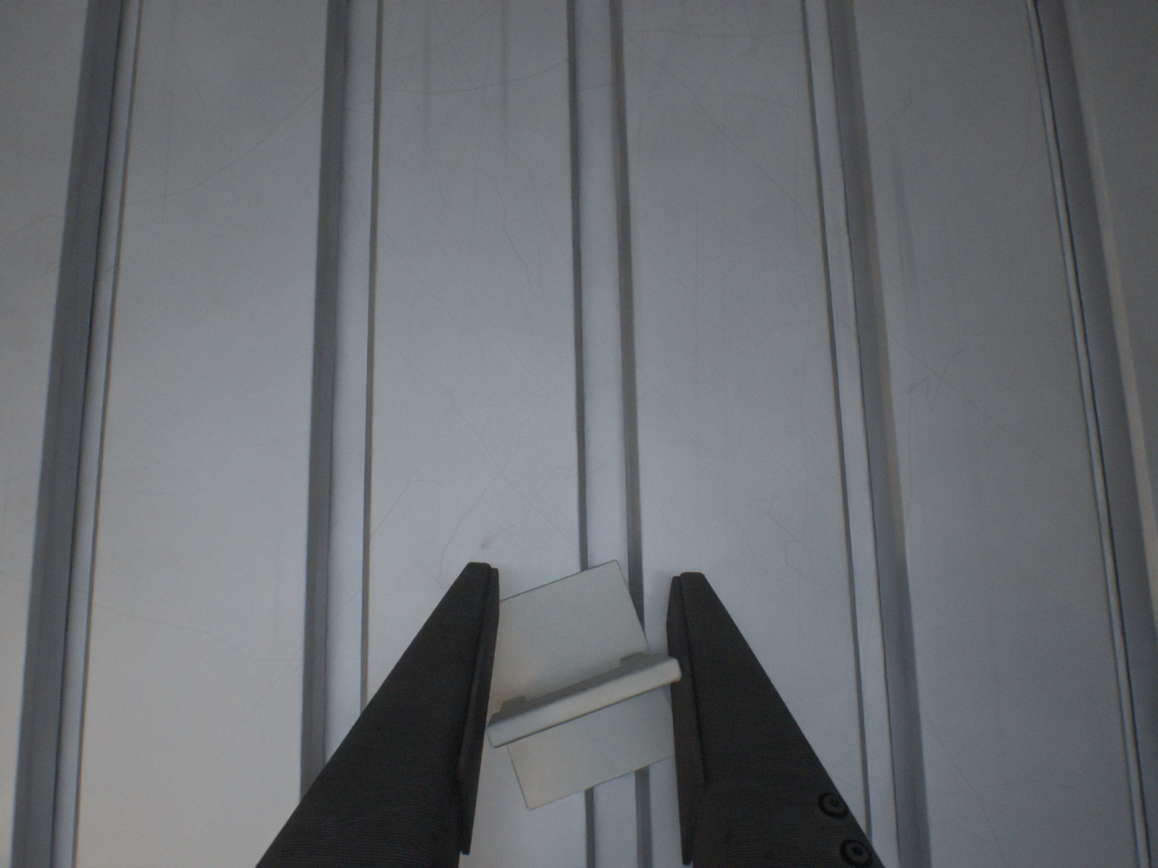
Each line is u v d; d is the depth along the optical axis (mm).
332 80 179
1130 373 173
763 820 103
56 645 162
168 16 179
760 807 104
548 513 163
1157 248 178
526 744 153
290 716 154
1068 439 169
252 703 154
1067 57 189
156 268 169
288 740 153
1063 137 191
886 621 170
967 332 173
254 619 157
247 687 155
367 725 113
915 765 158
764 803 105
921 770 157
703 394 168
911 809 159
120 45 190
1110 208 179
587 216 187
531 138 177
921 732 158
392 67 179
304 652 157
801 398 169
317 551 162
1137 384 172
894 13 186
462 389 166
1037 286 175
